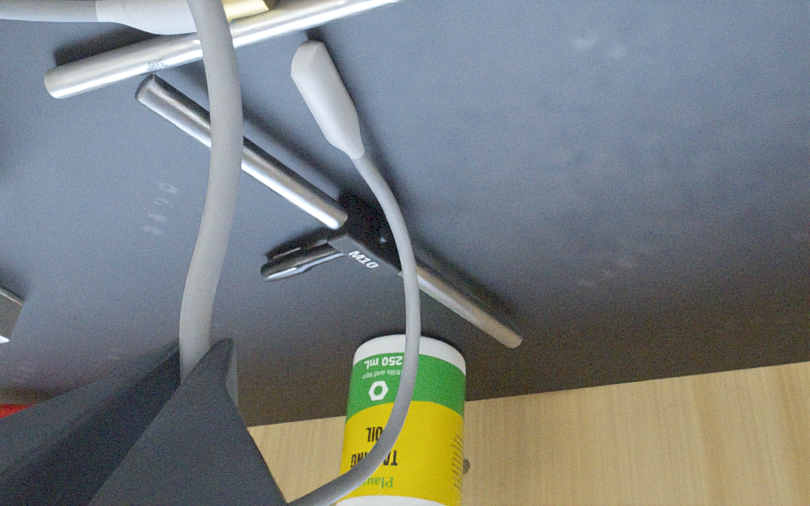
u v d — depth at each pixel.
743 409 0.393
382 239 0.287
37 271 0.353
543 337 0.375
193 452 0.097
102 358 0.432
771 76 0.226
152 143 0.271
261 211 0.301
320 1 0.205
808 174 0.262
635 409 0.417
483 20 0.216
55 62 0.241
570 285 0.333
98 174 0.288
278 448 0.508
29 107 0.259
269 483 0.088
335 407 0.470
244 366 0.428
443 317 0.365
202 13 0.130
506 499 0.422
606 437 0.416
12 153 0.281
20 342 0.421
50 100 0.256
